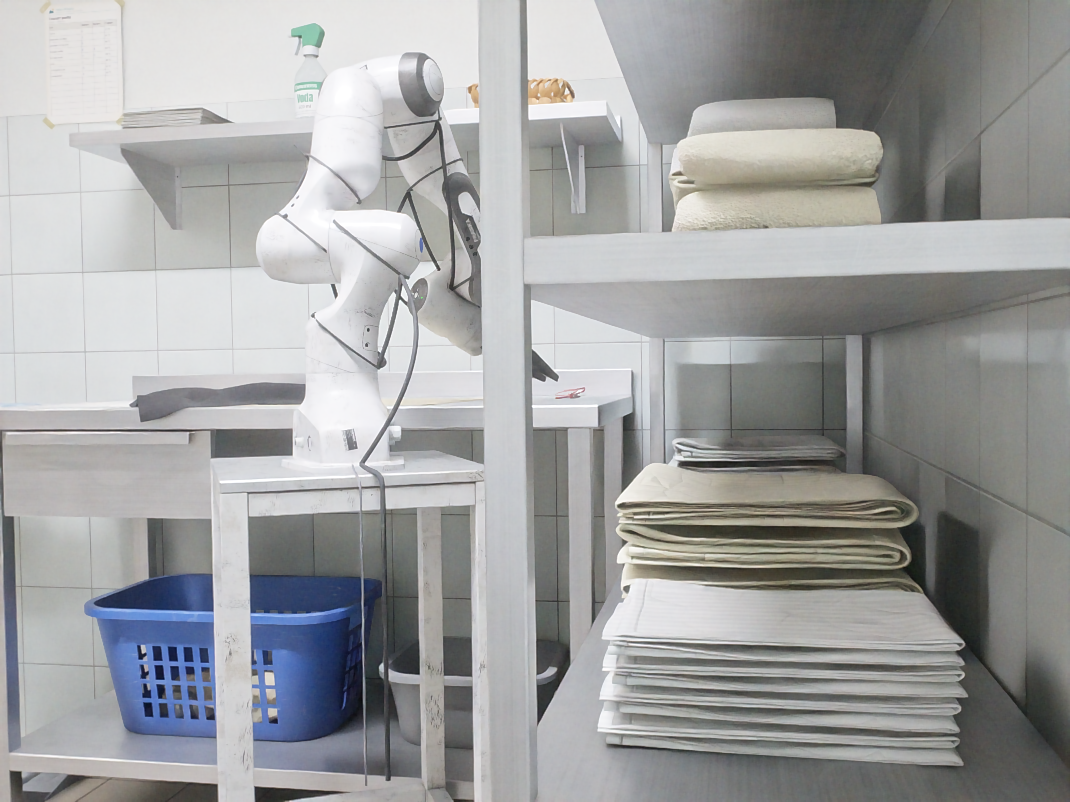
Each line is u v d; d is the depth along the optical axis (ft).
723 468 6.427
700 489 4.474
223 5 8.536
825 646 2.882
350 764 6.637
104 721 7.521
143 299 8.732
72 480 6.747
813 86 6.076
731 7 4.716
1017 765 2.822
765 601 3.402
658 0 4.613
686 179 2.994
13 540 6.967
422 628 6.163
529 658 2.585
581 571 6.161
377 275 5.233
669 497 4.136
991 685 3.522
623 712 3.117
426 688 6.157
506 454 2.566
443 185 6.180
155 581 8.095
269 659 8.644
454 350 8.261
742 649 2.994
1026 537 3.344
